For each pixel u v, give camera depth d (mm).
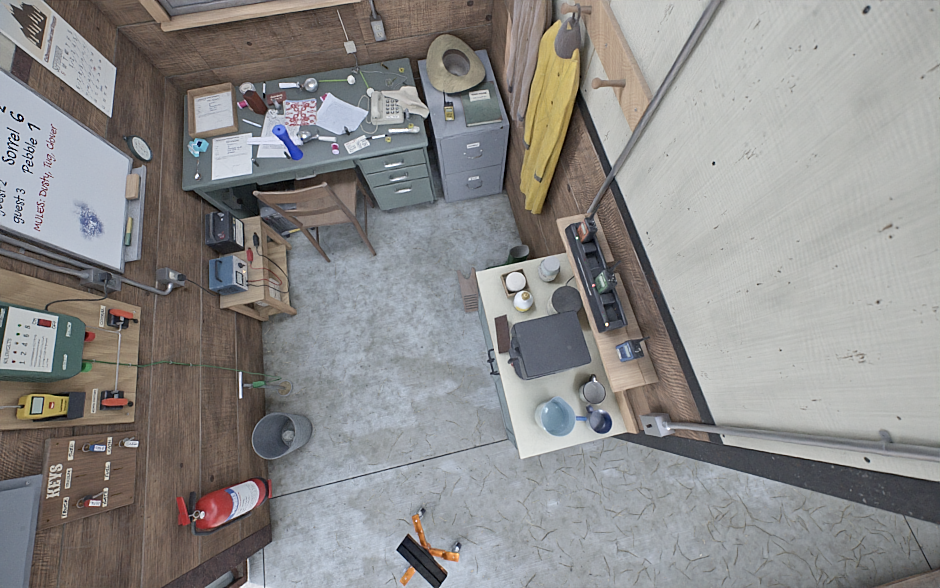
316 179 2285
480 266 2599
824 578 2027
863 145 473
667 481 2175
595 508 2130
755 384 742
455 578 2021
